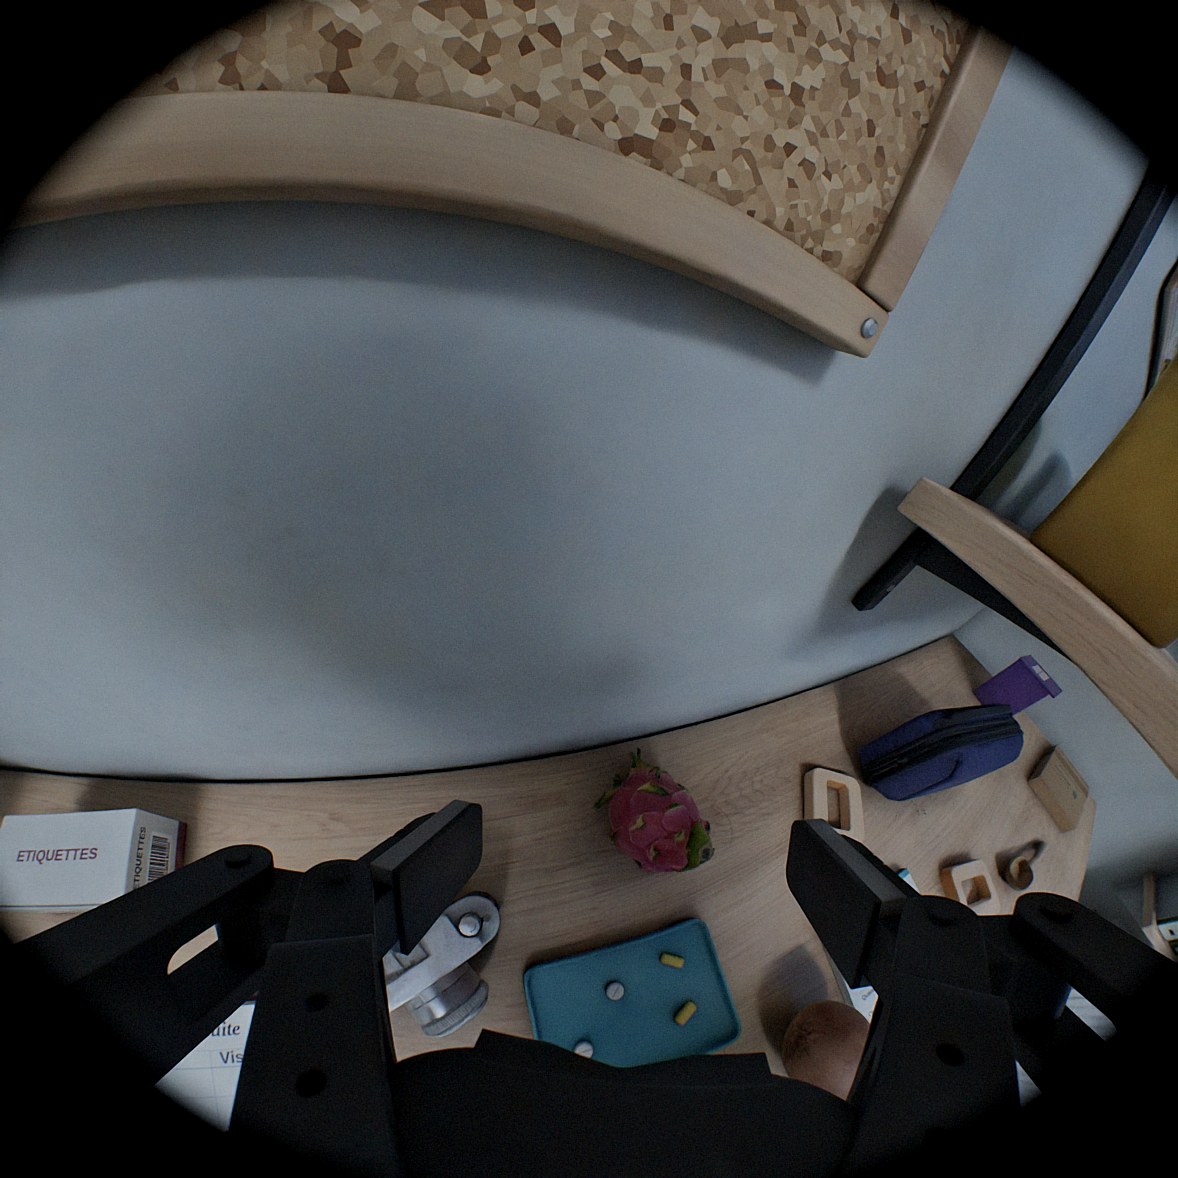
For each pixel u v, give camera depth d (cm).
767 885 24.5
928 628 51.1
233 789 19.6
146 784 16.3
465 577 12.3
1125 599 8.6
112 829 10.3
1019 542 9.7
